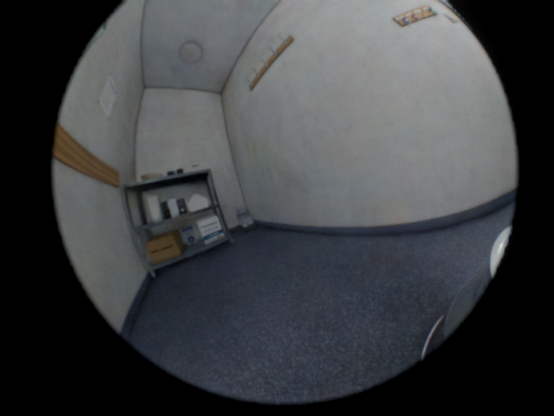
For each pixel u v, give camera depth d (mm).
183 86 1289
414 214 397
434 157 308
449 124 222
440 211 290
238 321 243
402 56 280
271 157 1103
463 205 190
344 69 514
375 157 523
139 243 469
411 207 409
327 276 416
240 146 1522
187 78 1200
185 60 889
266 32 829
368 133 525
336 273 414
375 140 507
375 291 240
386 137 465
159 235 747
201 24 584
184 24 477
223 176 1590
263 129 1117
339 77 550
